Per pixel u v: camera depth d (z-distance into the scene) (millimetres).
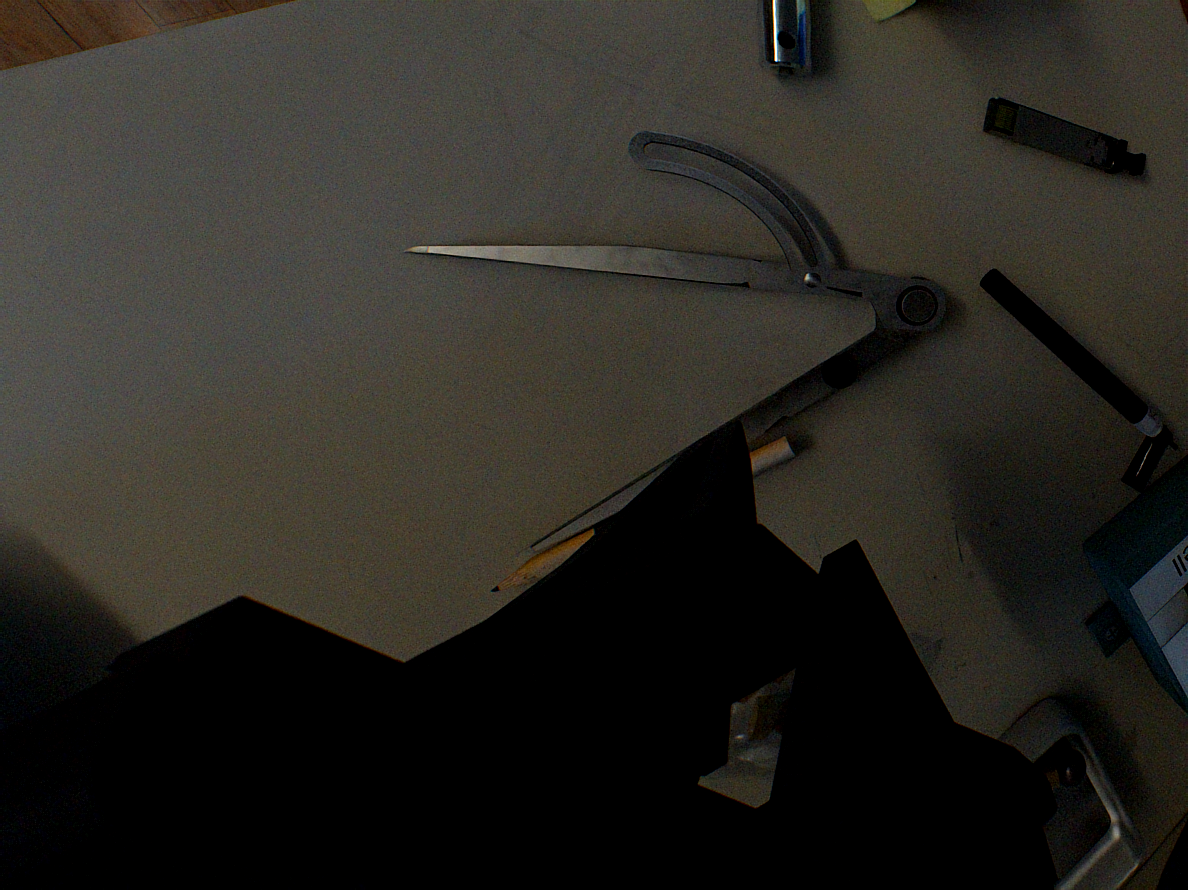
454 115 171
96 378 145
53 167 140
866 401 234
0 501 140
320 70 158
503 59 175
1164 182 294
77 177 142
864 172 226
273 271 158
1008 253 258
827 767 102
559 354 187
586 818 67
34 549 143
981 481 261
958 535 258
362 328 166
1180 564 262
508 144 178
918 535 249
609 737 67
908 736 139
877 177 229
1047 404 273
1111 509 296
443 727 58
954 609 260
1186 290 307
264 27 153
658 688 73
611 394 195
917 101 234
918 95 234
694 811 80
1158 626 259
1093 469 288
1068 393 278
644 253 191
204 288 152
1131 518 287
